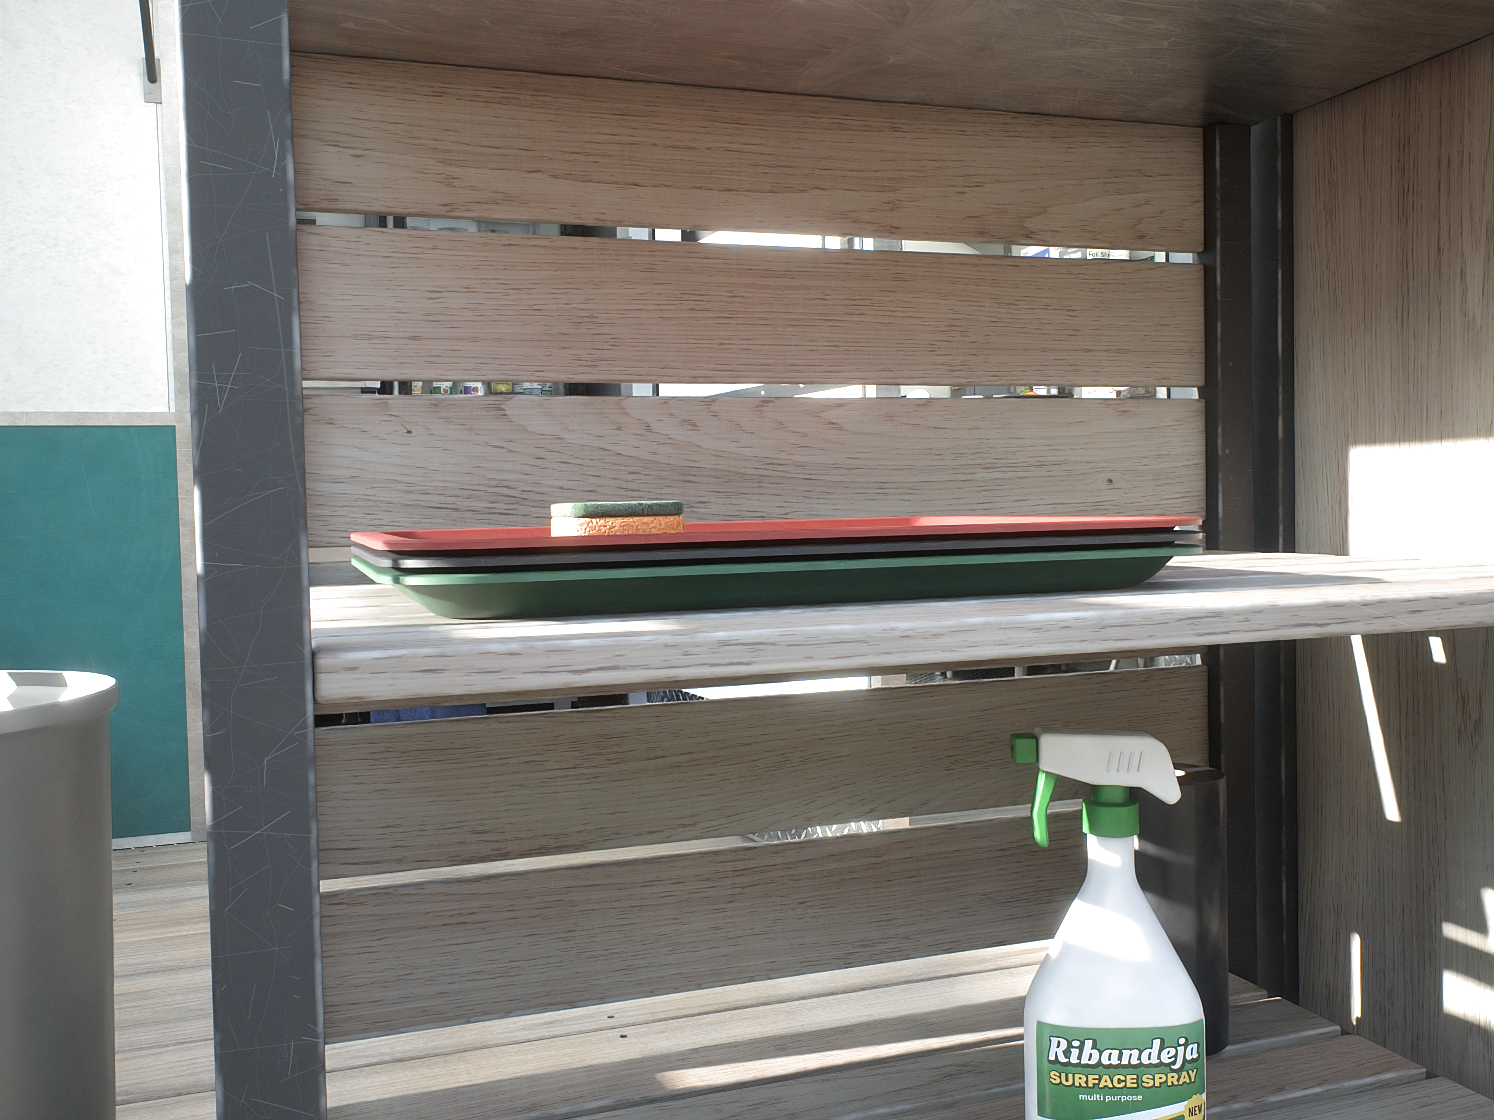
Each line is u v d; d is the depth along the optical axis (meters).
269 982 0.466
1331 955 1.139
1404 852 1.061
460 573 0.576
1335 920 1.133
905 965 1.767
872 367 1.055
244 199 0.456
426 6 0.835
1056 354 1.109
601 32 0.887
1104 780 0.796
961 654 0.554
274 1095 0.467
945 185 1.071
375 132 0.928
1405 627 0.630
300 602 0.465
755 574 0.622
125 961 1.856
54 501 2.430
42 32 2.404
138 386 2.471
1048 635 0.567
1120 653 1.138
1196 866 0.975
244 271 0.456
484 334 0.956
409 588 0.609
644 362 0.995
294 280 0.462
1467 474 0.992
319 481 0.923
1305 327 1.142
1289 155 1.150
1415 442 1.036
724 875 1.028
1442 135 1.004
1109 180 1.121
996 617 0.561
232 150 0.454
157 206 2.473
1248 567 0.896
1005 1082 0.946
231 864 0.461
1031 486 1.105
